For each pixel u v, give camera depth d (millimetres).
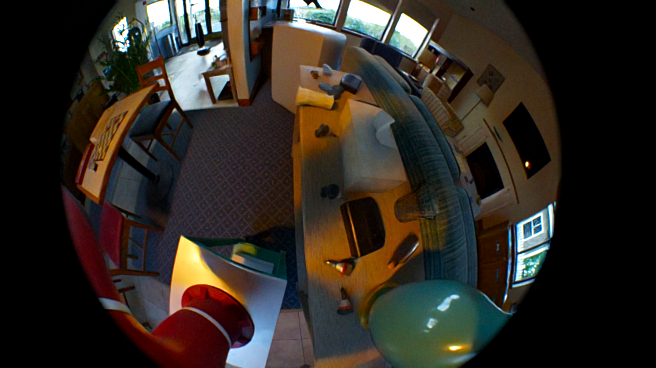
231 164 1092
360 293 206
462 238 212
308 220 271
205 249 252
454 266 181
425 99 1708
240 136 1238
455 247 205
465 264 172
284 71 1140
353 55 735
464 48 1153
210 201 910
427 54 1193
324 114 426
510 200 571
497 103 848
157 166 868
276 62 1110
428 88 1639
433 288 97
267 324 184
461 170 1029
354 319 172
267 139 1275
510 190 599
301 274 660
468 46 1022
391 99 478
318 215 279
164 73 564
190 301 140
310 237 255
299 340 499
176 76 1624
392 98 476
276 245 874
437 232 256
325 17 3275
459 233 220
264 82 1717
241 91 1267
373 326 113
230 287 217
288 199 1053
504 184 742
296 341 490
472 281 138
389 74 580
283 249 824
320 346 128
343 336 146
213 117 1290
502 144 883
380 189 304
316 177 320
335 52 954
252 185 1048
